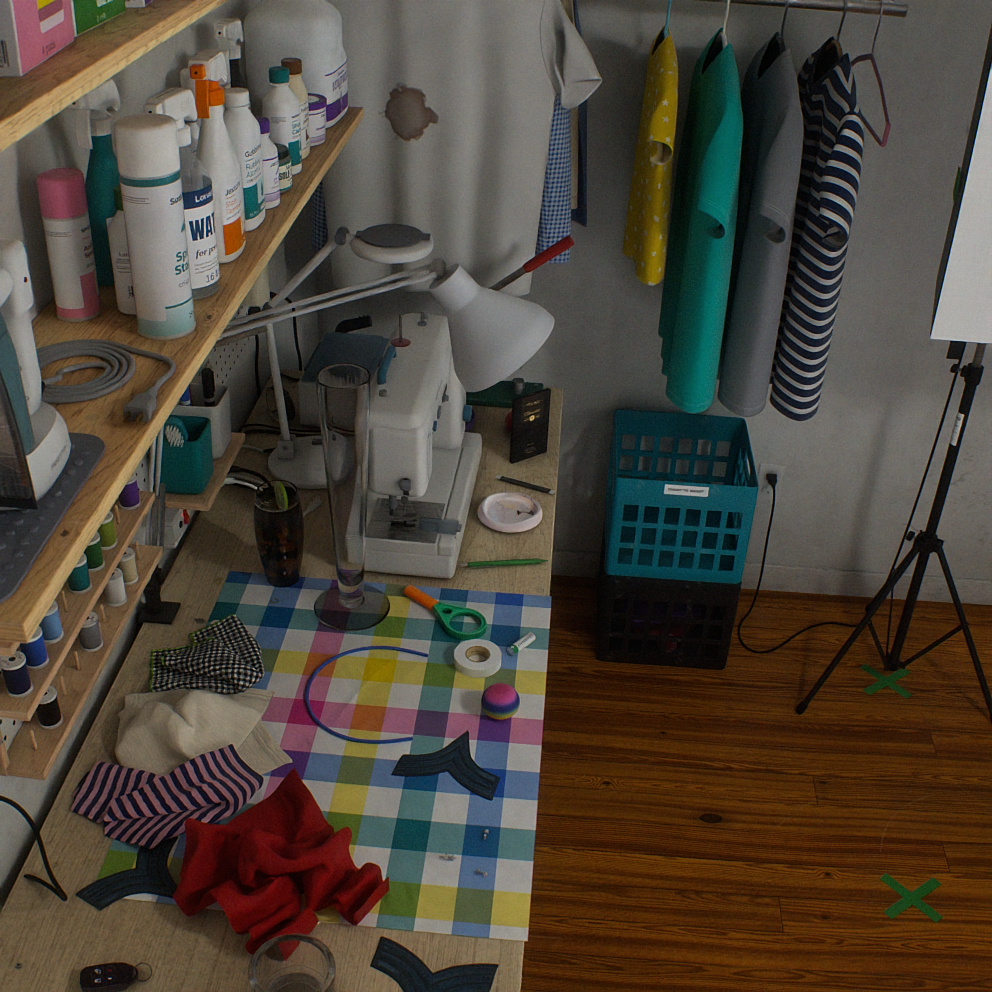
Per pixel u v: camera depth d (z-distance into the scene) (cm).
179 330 131.0
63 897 126.0
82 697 138.2
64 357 126.3
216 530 196.3
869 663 301.6
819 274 223.2
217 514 200.3
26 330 103.3
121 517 154.1
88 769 150.0
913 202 265.9
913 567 319.8
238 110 152.2
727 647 294.0
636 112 261.2
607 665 299.0
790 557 321.6
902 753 274.1
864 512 311.8
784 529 316.9
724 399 245.8
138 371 124.2
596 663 299.5
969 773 268.6
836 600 323.9
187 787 145.6
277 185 166.3
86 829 141.5
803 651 305.2
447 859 139.9
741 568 280.3
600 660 299.8
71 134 140.9
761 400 242.6
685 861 246.2
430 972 126.4
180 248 126.8
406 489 176.6
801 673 297.9
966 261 194.0
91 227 138.4
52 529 98.8
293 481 207.1
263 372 245.7
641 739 276.9
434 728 158.7
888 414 295.6
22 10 84.0
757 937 229.8
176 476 171.7
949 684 295.0
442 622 176.5
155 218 123.2
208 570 186.9
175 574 185.8
